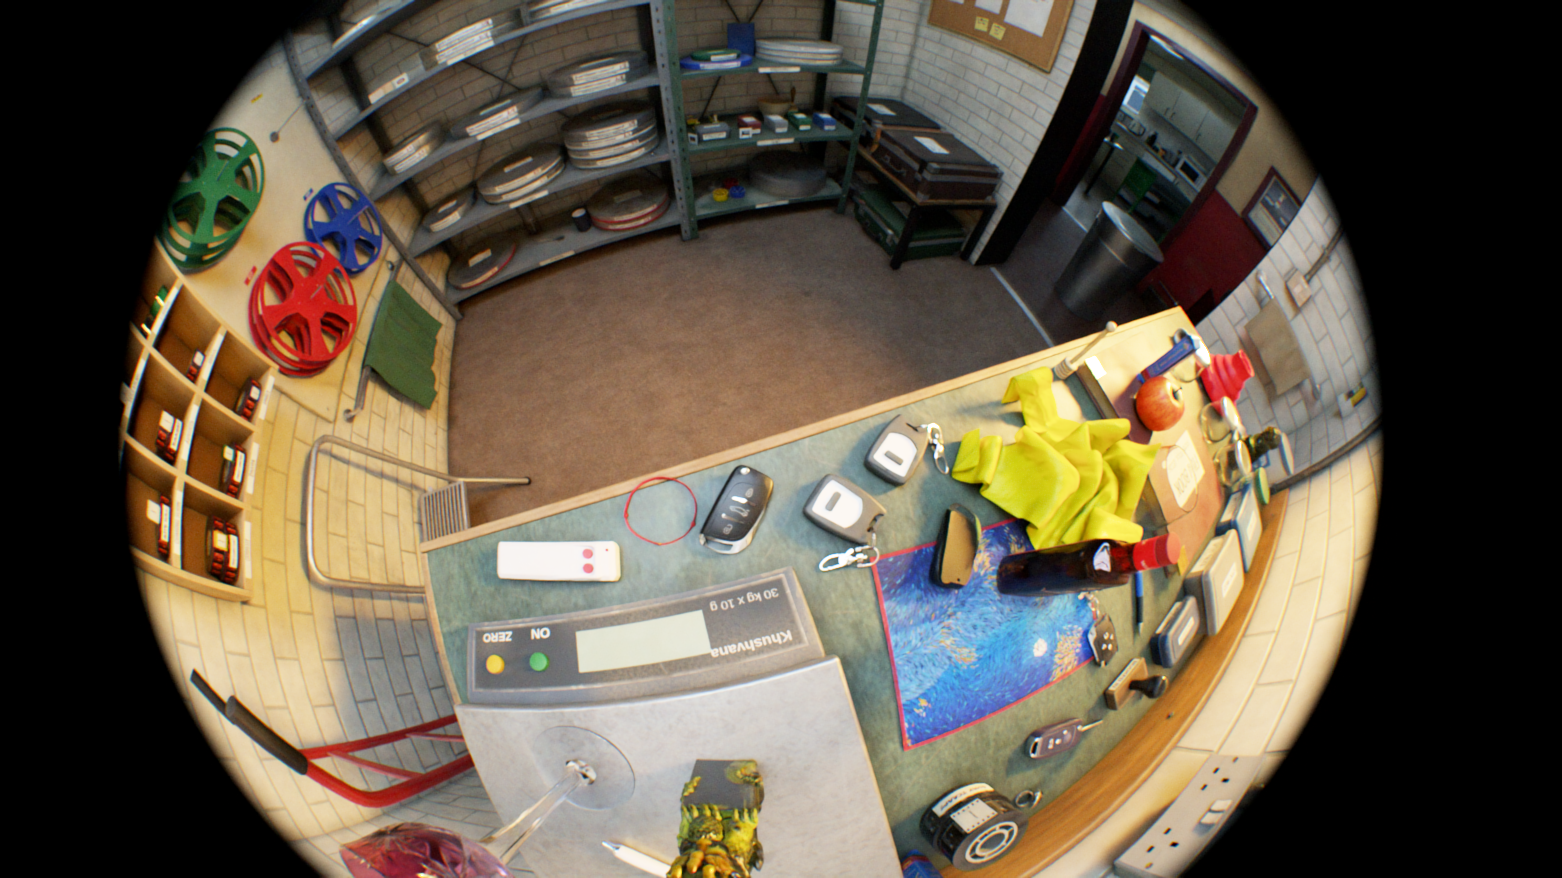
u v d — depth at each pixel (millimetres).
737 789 149
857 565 299
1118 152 2199
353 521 670
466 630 267
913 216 1336
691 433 1317
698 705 206
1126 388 345
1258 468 283
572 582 292
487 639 244
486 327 1520
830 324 1503
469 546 299
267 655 212
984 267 1698
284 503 428
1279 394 328
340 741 274
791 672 216
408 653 677
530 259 1501
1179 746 113
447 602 276
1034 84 758
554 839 146
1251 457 269
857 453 339
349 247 662
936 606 284
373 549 717
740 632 249
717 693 210
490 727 186
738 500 307
